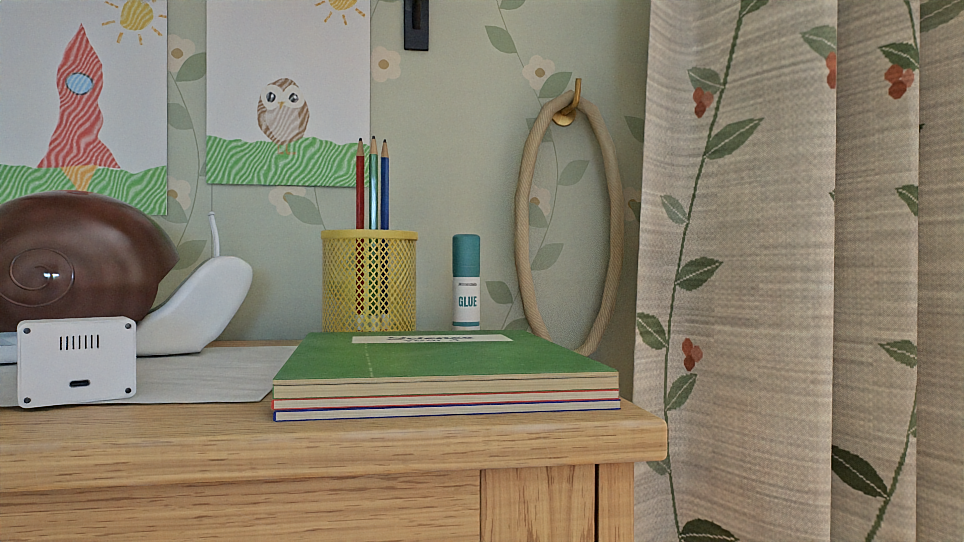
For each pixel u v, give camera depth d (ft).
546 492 1.017
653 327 2.026
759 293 1.864
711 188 2.025
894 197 1.839
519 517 1.010
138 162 2.003
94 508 0.911
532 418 1.011
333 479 0.964
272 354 1.658
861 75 1.921
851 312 1.949
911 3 1.804
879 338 1.875
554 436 0.977
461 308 1.911
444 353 1.274
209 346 1.852
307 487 0.958
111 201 1.557
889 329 1.851
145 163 2.007
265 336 2.076
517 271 2.123
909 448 1.814
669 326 2.079
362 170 1.871
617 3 2.257
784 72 1.815
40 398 1.044
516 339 1.511
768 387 1.837
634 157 2.272
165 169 2.016
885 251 1.860
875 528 1.886
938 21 1.959
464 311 1.910
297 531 0.956
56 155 1.966
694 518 2.045
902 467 1.825
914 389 1.807
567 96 2.126
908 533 1.817
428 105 2.154
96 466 0.874
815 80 1.756
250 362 1.525
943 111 1.947
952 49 1.924
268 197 2.073
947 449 1.940
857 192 1.932
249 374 1.370
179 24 2.025
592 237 2.250
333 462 0.925
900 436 1.829
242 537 0.944
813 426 1.755
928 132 1.986
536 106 2.213
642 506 2.006
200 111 2.038
